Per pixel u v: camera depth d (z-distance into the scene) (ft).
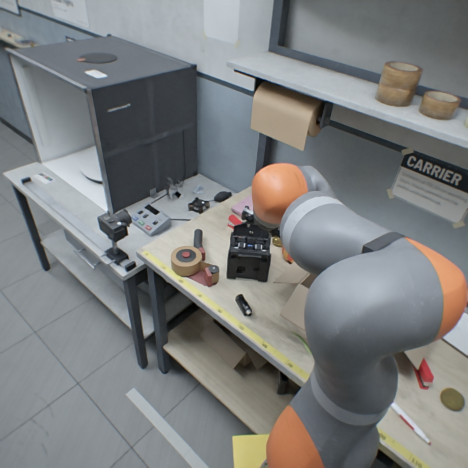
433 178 4.369
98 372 6.548
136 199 6.305
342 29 4.307
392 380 1.888
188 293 4.321
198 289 4.342
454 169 4.175
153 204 6.344
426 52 3.857
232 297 4.286
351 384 1.727
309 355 3.772
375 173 4.828
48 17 8.392
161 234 5.759
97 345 6.956
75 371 6.535
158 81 5.542
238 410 5.356
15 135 13.027
